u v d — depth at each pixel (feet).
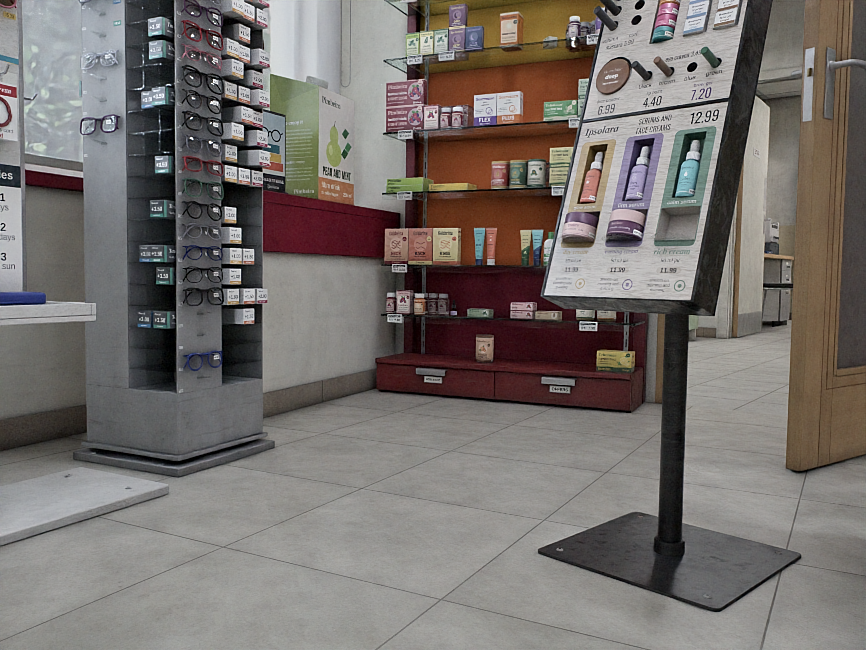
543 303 10.675
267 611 3.758
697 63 4.069
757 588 4.120
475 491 5.886
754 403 10.208
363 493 5.790
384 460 6.819
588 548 4.633
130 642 3.426
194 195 6.202
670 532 4.526
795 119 30.594
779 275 26.243
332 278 9.968
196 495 5.678
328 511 5.343
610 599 3.954
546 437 7.883
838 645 3.492
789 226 30.878
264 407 8.700
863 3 6.823
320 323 9.751
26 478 6.073
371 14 11.538
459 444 7.502
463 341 11.200
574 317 10.504
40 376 7.349
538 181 9.838
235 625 3.605
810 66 6.364
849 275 6.952
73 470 6.056
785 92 30.009
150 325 6.210
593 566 4.347
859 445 7.135
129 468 6.389
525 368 9.779
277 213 8.740
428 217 11.335
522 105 9.958
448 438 7.769
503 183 10.048
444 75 11.120
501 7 10.718
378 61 11.528
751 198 21.891
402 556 4.513
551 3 10.424
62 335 7.555
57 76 7.168
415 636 3.521
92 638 3.458
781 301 26.358
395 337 11.636
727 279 20.887
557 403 9.666
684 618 3.746
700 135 3.975
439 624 3.645
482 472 6.454
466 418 8.859
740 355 16.513
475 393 10.120
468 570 4.314
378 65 11.532
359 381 10.623
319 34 11.059
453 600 3.915
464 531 4.967
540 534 4.930
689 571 4.293
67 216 7.556
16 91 4.605
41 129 7.037
